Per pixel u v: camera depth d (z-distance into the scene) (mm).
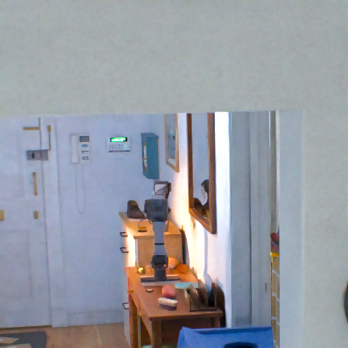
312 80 1565
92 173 6541
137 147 6563
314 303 1651
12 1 1448
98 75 1496
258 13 1524
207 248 4742
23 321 6670
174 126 5496
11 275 6589
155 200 4859
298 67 1556
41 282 6636
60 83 1488
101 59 1492
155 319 4299
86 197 6568
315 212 1615
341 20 1553
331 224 1625
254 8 1521
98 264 6686
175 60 1515
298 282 1659
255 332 4036
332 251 1636
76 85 1493
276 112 7629
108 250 6678
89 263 6672
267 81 1551
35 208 6517
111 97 1507
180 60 1516
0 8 1447
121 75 1503
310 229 1620
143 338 5446
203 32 1514
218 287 4524
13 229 6521
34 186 6431
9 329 6667
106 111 1511
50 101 1491
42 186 6495
